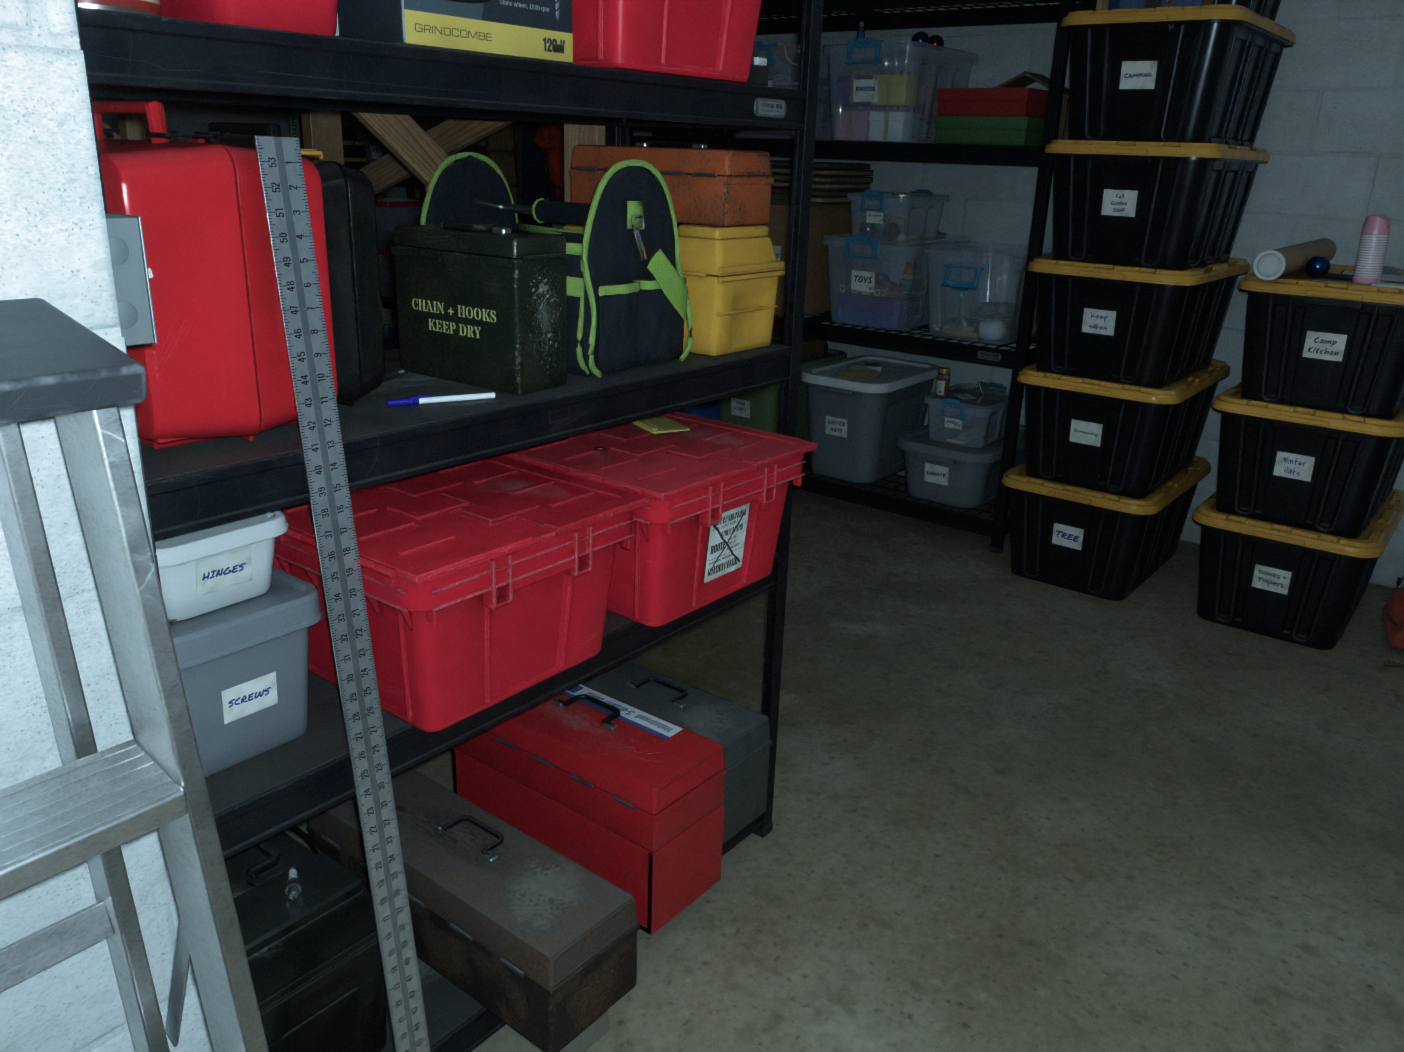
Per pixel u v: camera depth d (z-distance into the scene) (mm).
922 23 4276
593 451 1804
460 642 1385
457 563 1306
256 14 1088
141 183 1060
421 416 1367
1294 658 3199
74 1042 924
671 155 1834
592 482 1636
